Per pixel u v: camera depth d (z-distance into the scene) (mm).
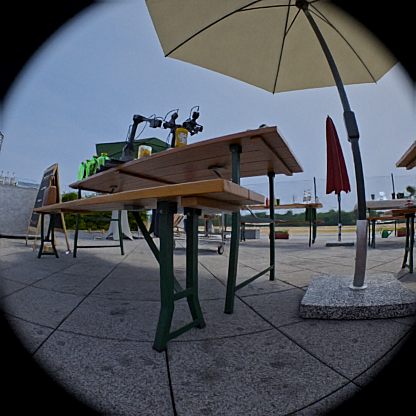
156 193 510
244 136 835
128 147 1543
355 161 854
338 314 628
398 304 490
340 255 2209
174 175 1541
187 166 1300
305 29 1452
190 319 757
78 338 464
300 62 1887
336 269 1513
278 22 1460
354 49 1422
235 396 313
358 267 801
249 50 1817
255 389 333
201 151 1025
